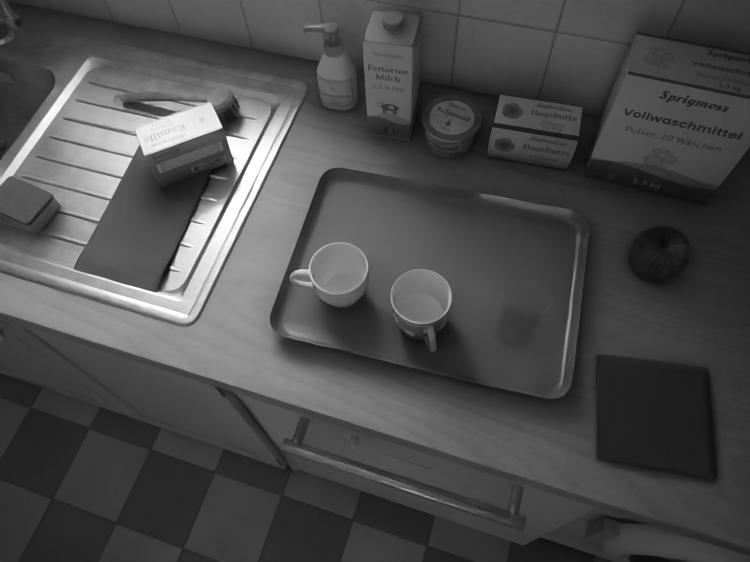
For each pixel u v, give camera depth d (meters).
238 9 1.076
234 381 0.843
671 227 0.847
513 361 0.832
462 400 0.812
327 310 0.885
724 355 0.821
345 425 0.827
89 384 1.375
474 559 1.534
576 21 0.889
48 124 1.096
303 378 0.840
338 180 0.991
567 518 1.032
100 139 1.072
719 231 0.910
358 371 0.840
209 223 0.975
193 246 0.956
